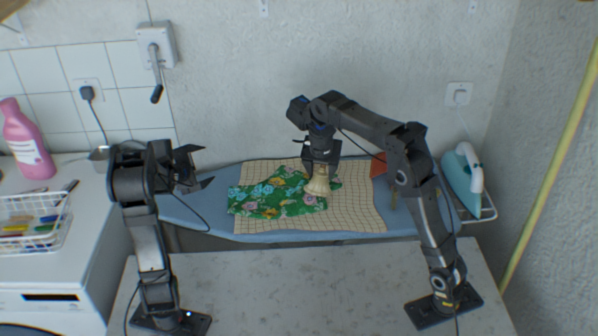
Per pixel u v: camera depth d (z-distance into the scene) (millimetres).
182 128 1407
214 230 1232
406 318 1020
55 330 1132
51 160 1290
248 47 1245
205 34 1214
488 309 1029
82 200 1226
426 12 1197
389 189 1347
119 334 994
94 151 1331
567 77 984
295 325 1013
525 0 1147
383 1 1175
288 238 1212
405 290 1082
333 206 1292
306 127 1107
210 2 1158
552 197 1072
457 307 1007
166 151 1132
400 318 1021
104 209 1196
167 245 1754
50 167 1287
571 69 966
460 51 1274
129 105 1340
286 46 1248
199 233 1716
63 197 1227
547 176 972
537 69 1115
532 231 1176
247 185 1366
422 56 1281
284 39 1234
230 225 1241
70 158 1382
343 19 1203
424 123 1432
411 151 922
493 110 1396
